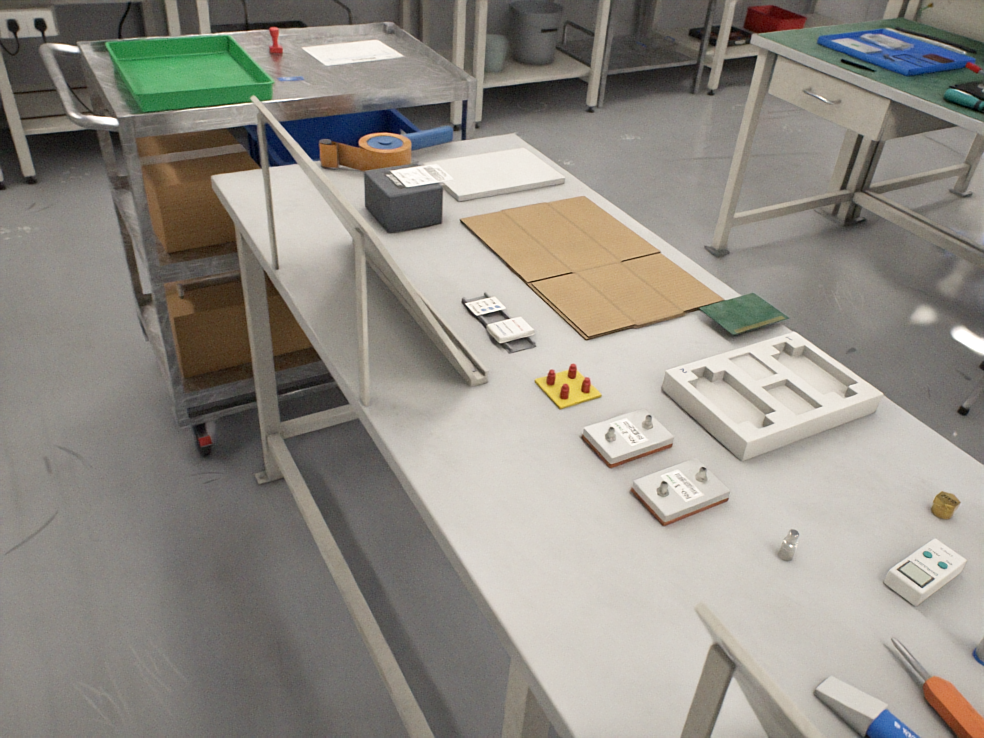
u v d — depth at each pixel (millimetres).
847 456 1145
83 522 2018
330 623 1832
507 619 897
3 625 1784
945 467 1140
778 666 873
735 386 1220
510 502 1035
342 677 1730
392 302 1383
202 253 1969
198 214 1945
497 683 1741
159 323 1936
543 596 924
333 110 1862
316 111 1845
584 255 1538
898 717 837
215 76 1954
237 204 1628
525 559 964
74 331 2631
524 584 935
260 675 1723
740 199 3736
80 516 2033
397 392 1194
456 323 1345
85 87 3737
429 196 1570
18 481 2112
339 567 1764
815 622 921
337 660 1761
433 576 1950
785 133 4431
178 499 2094
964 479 1123
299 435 2310
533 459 1100
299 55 2126
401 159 1762
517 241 1565
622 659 867
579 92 4762
